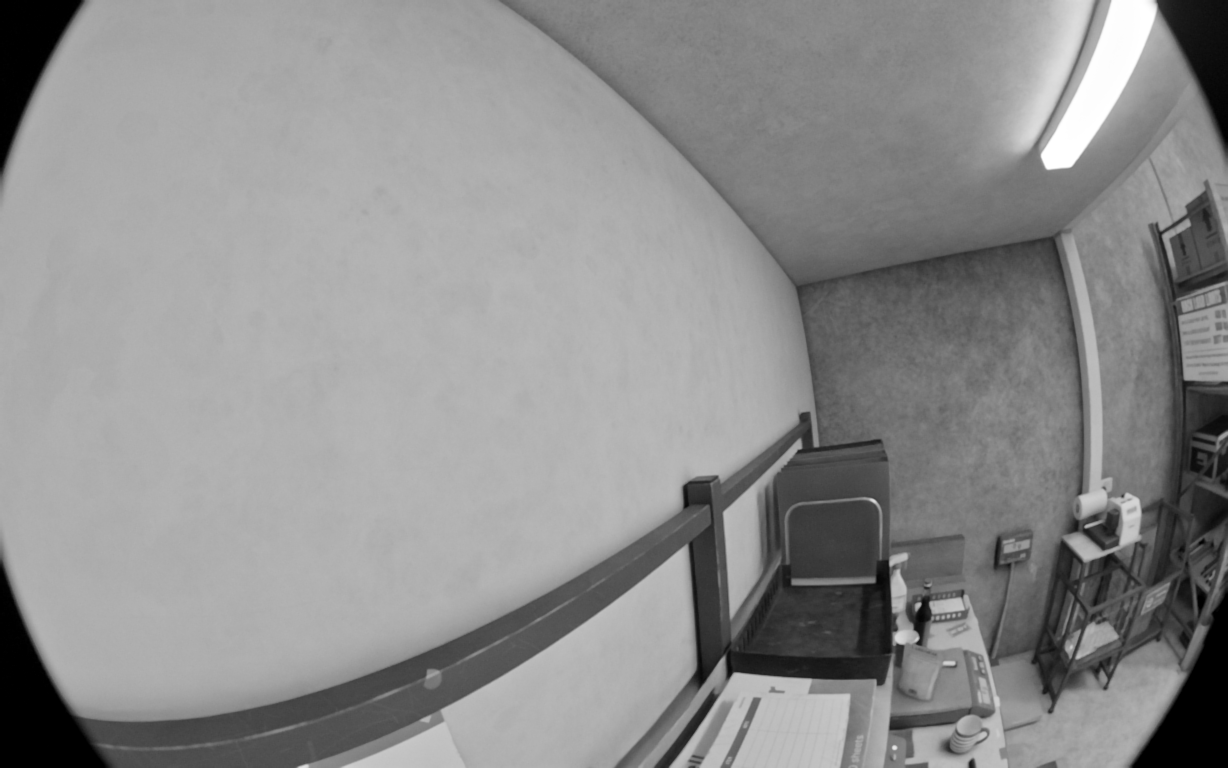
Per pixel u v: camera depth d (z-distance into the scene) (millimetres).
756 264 1285
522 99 405
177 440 121
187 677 76
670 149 787
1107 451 987
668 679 473
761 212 1179
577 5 414
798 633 590
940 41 393
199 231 137
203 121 125
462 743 214
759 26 460
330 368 213
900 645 819
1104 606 550
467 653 212
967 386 1598
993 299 1500
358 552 205
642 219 610
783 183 993
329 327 215
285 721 101
